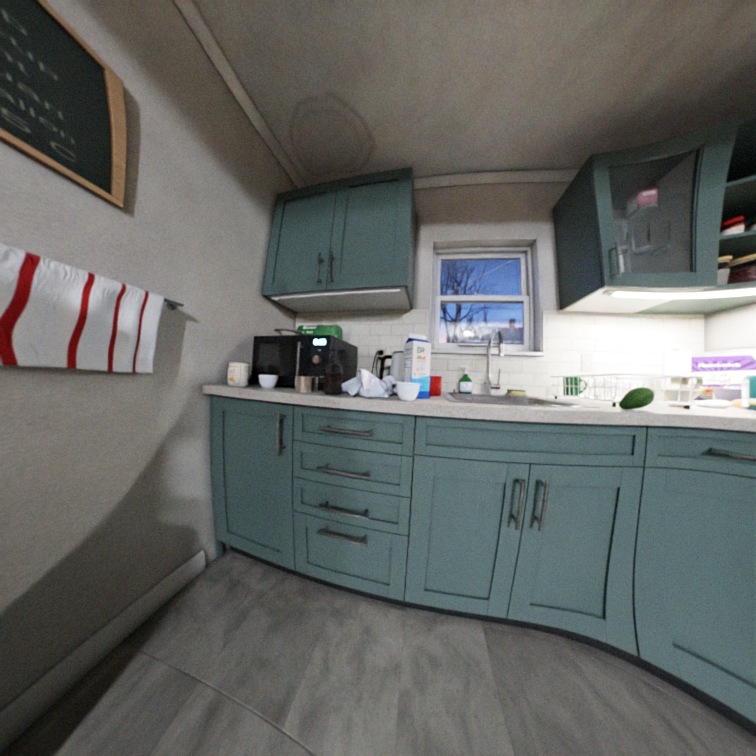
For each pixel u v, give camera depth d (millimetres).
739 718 487
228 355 888
